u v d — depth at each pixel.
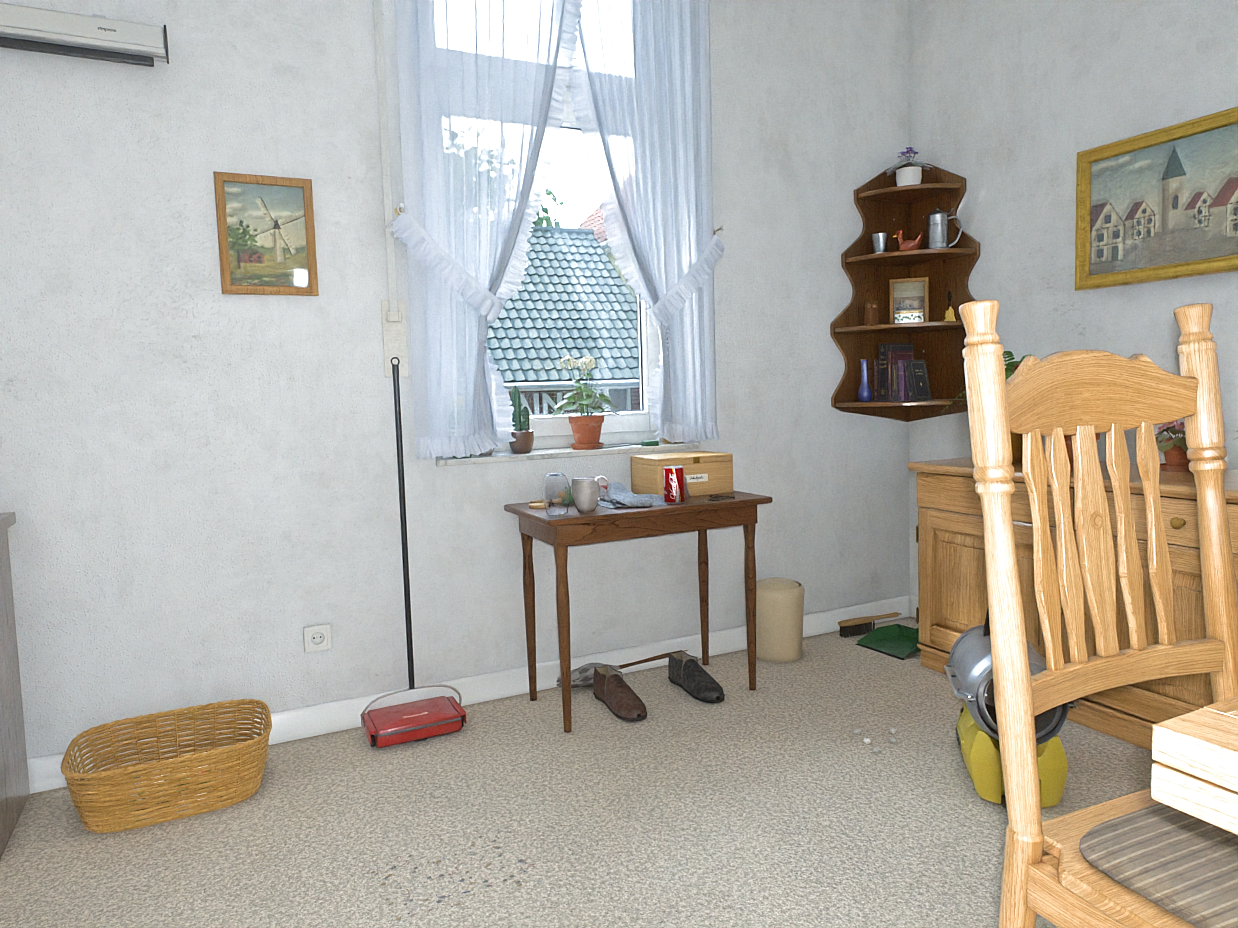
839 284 3.390
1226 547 1.205
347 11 2.499
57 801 2.193
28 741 2.245
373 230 2.567
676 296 2.982
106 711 2.322
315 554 2.544
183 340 2.354
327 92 2.487
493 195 2.633
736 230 3.155
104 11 2.231
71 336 2.237
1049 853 1.053
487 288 2.644
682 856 1.841
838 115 3.340
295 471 2.505
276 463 2.480
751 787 2.145
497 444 2.696
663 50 2.952
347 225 2.532
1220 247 2.442
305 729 2.546
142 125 2.283
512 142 2.643
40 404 2.215
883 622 3.568
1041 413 1.124
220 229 2.358
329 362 2.531
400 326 2.616
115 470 2.299
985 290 3.212
